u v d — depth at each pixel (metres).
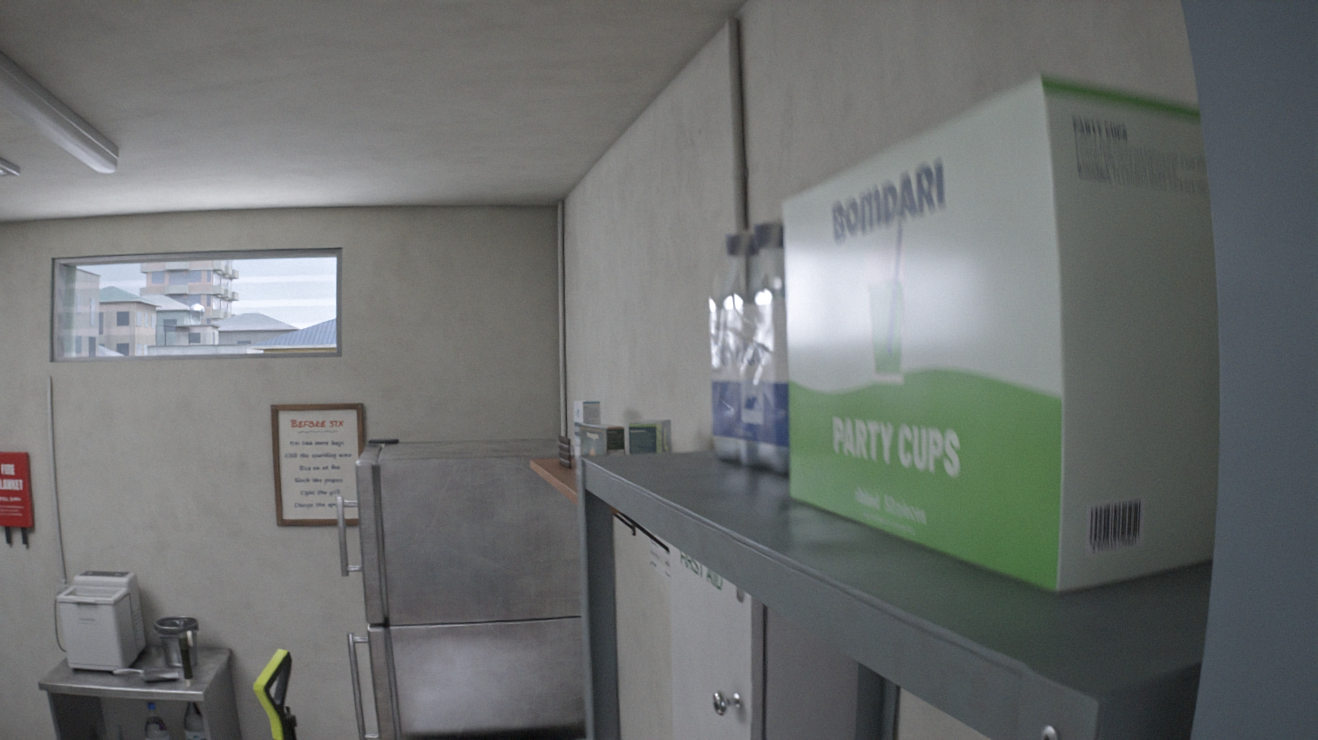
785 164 1.314
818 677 1.072
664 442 1.675
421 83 1.805
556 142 2.385
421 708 2.330
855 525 0.491
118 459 2.896
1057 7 0.702
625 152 2.294
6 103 1.354
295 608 3.073
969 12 0.836
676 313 1.876
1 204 2.452
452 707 2.353
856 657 0.345
